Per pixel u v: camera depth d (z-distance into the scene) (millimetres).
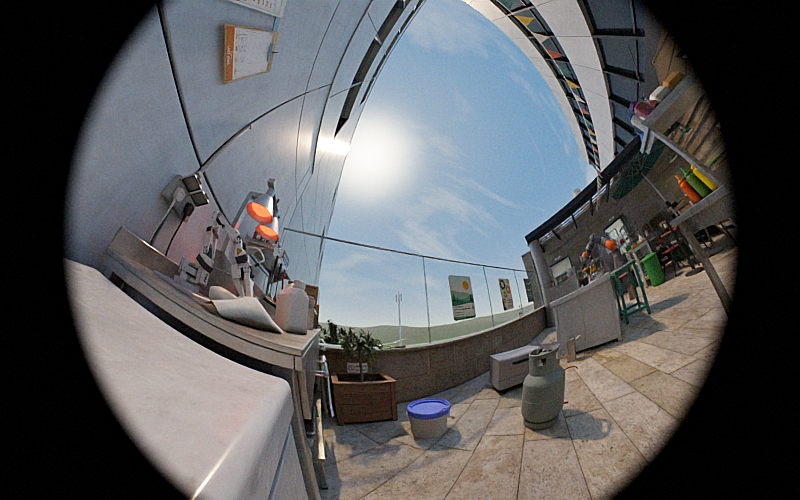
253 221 863
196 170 204
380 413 715
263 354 114
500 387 829
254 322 175
